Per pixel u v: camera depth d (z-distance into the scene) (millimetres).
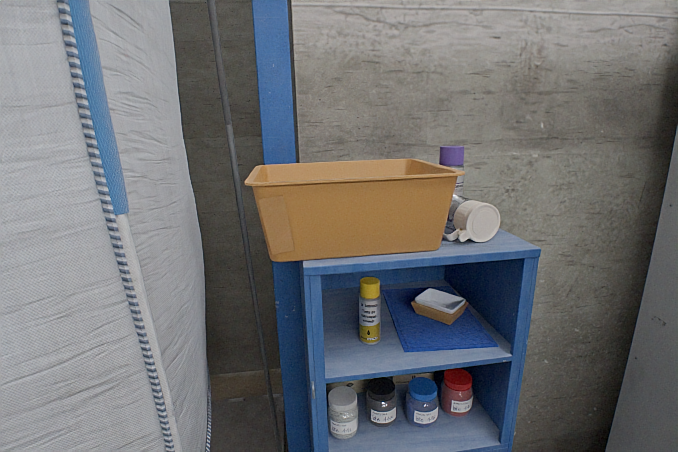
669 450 1267
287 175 953
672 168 1214
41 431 469
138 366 528
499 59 1142
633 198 1339
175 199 684
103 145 475
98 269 480
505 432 893
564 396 1556
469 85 1152
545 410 1562
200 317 828
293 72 1171
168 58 732
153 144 603
